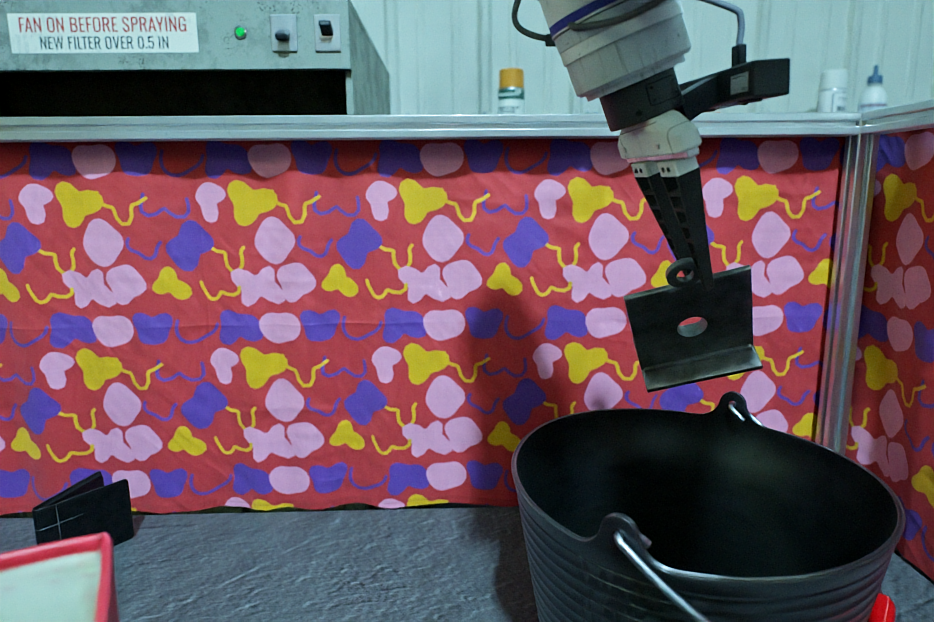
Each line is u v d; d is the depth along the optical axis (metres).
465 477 0.952
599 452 0.722
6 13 0.973
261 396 0.916
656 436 0.731
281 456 0.939
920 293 0.776
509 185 0.869
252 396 0.914
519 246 0.886
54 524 0.788
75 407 0.912
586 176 0.868
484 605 0.722
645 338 0.589
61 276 0.878
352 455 0.949
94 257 0.871
